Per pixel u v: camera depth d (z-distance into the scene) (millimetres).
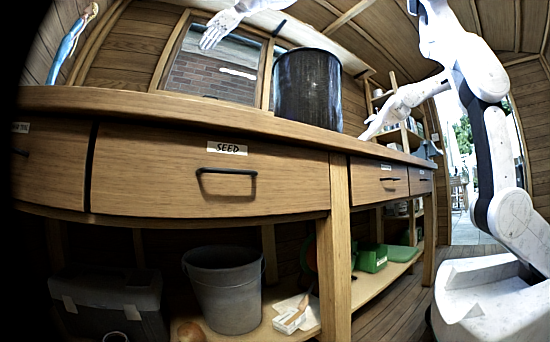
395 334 585
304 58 545
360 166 535
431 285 965
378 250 984
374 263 840
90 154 131
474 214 460
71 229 231
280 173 357
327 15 1141
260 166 331
